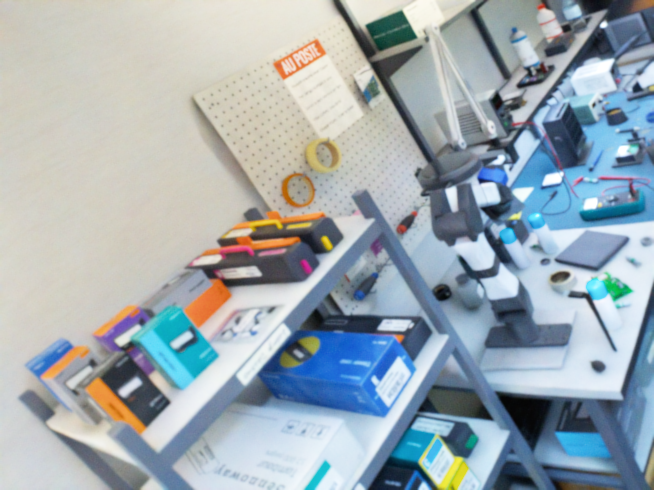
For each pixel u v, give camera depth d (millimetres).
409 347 1152
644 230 1566
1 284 954
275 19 1543
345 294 1481
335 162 1499
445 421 1299
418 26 1683
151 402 791
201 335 865
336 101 1613
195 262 1150
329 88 1604
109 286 1086
